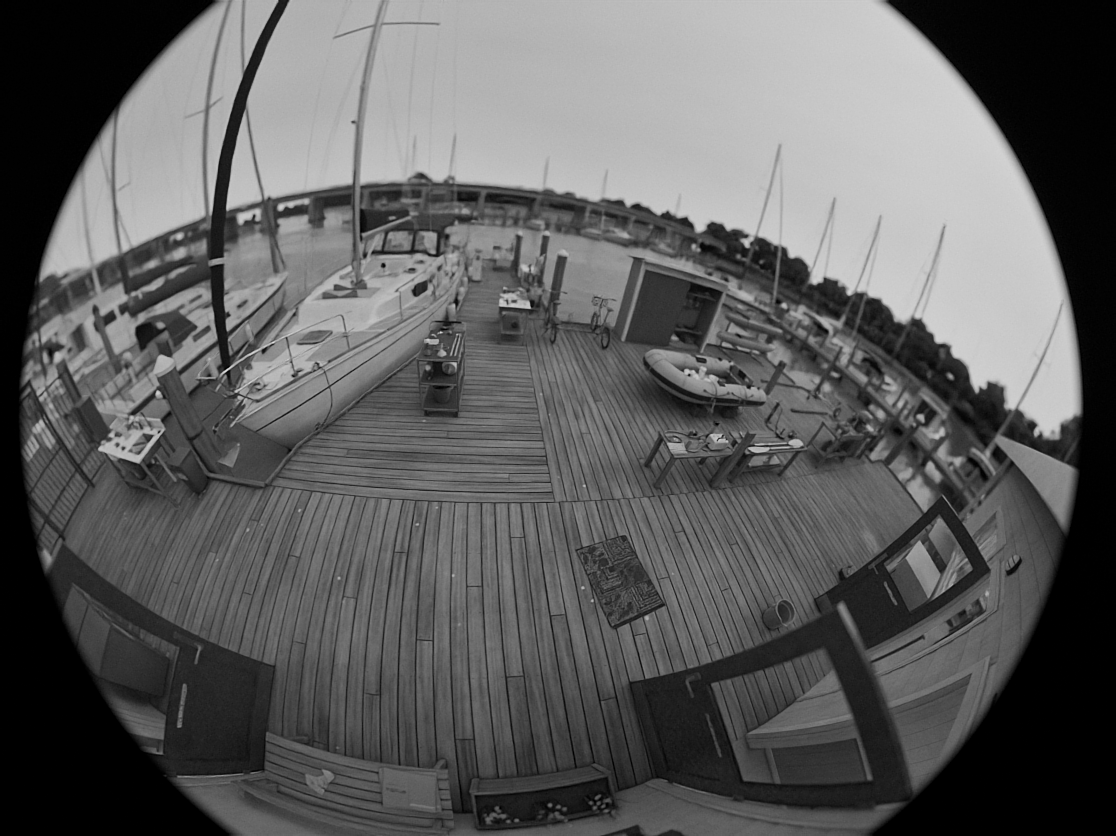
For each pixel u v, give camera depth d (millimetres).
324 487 2827
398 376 4768
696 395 4783
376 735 1162
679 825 468
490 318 7345
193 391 4153
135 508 1377
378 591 2146
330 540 2377
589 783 988
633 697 1750
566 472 3739
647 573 2759
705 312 7779
